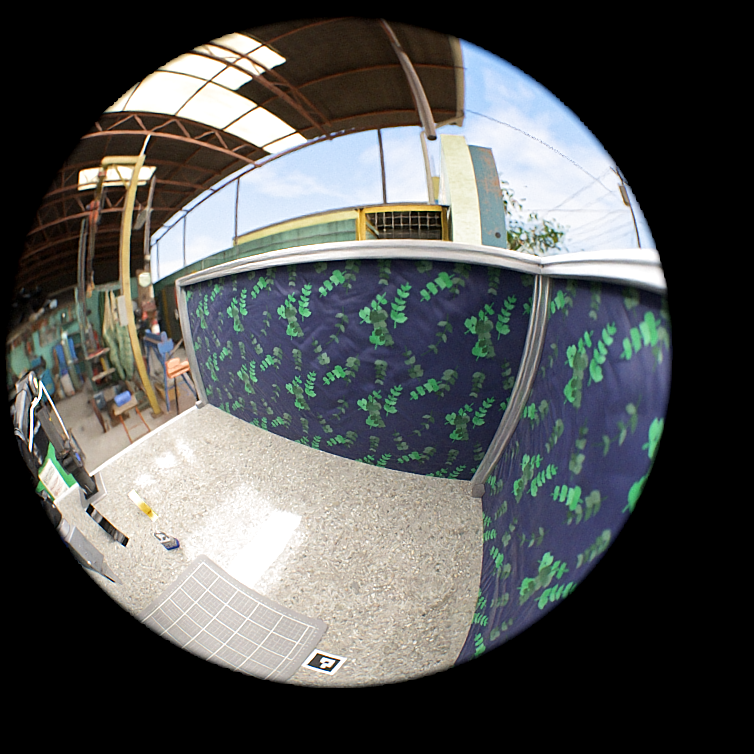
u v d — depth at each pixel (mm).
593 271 86
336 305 417
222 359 640
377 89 1127
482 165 594
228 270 470
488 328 311
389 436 468
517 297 269
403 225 1332
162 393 2149
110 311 1789
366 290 383
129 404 1281
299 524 347
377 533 323
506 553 142
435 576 197
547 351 232
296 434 601
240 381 632
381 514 370
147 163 1489
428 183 1854
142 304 2363
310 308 443
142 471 372
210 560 211
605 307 85
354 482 467
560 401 177
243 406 674
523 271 243
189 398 2396
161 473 396
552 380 208
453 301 325
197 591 124
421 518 343
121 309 1345
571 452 120
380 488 443
